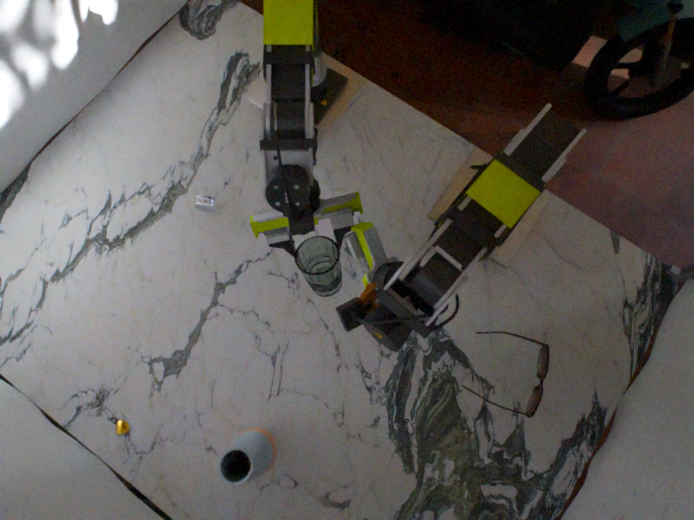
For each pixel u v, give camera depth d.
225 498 0.898
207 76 1.144
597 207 1.954
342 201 0.761
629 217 1.945
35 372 0.954
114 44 1.089
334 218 0.767
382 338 0.613
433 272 0.547
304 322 0.990
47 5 0.895
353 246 0.713
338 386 0.957
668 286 1.023
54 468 0.777
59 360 0.961
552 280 1.022
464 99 2.080
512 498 0.906
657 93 1.967
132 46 1.141
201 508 0.893
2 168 1.020
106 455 0.915
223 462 0.756
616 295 1.016
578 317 1.002
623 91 2.106
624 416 0.918
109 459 0.913
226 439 0.926
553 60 1.863
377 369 0.967
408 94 2.082
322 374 0.962
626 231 1.928
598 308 1.008
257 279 1.013
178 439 0.925
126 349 0.969
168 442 0.923
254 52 1.165
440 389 0.958
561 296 1.013
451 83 2.101
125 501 0.853
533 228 1.054
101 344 0.971
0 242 1.025
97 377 0.953
